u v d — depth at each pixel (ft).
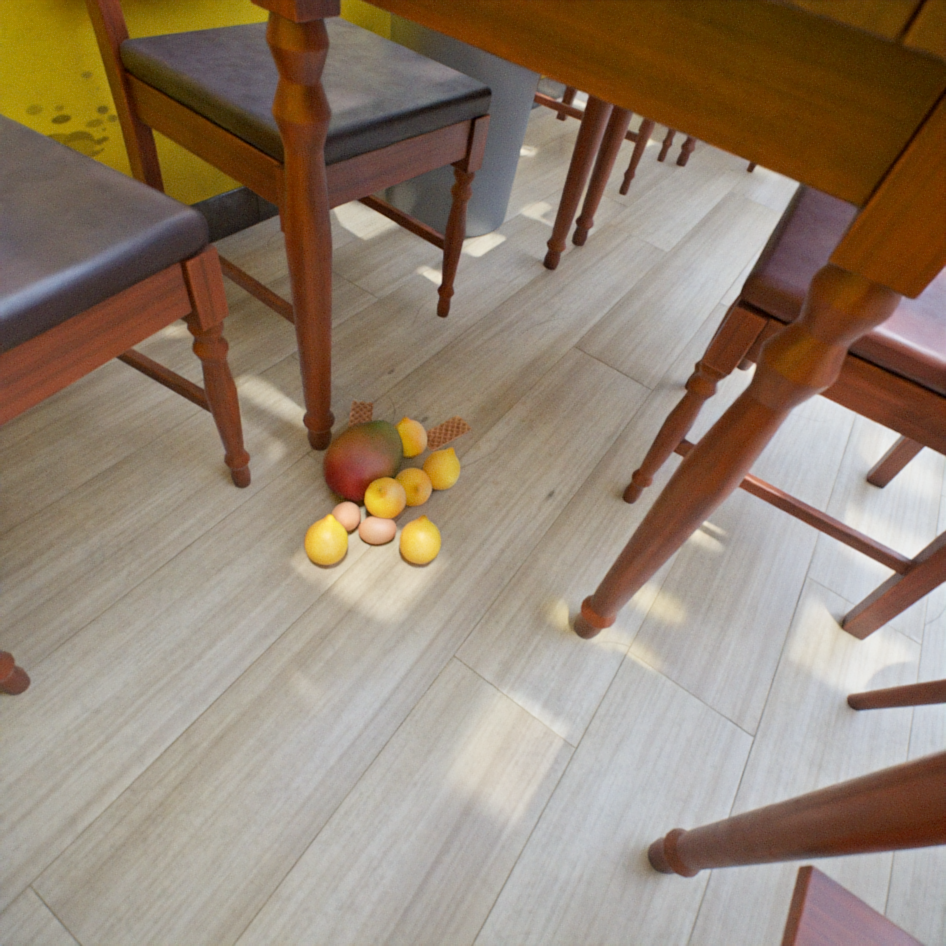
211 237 4.205
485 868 2.103
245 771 2.172
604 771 2.382
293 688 2.389
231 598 2.586
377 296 4.165
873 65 1.019
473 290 4.409
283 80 1.792
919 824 1.132
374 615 2.648
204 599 2.563
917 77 0.995
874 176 1.110
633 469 3.499
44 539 2.613
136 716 2.227
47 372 1.660
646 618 2.870
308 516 2.921
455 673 2.540
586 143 3.972
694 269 5.192
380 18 4.406
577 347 4.172
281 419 3.292
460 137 3.077
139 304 1.831
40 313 1.510
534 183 5.763
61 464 2.872
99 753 2.130
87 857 1.935
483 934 1.981
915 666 2.946
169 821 2.036
